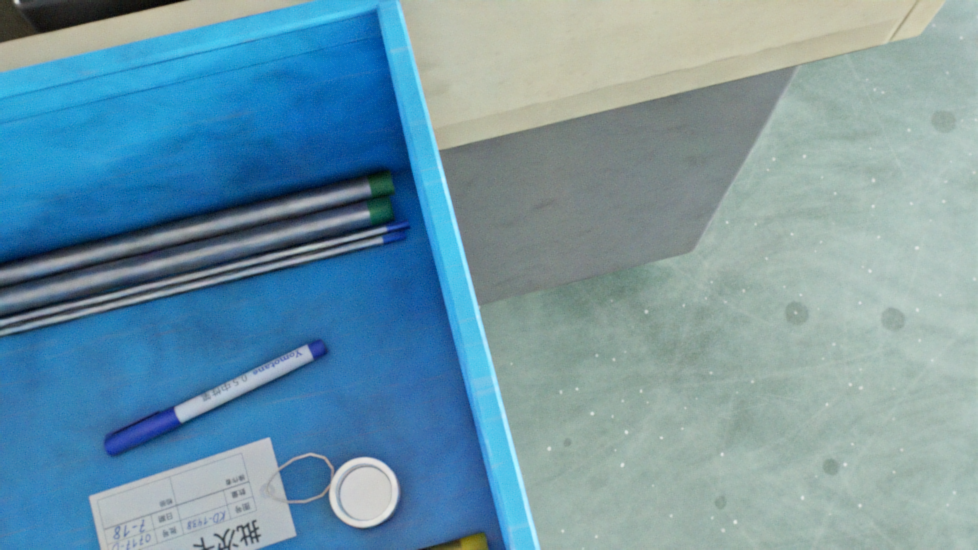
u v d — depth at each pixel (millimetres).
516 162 890
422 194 507
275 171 658
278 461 659
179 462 659
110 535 647
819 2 676
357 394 670
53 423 665
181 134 582
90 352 677
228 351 677
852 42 750
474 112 702
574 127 850
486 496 653
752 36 699
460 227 1010
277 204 686
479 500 653
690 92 842
